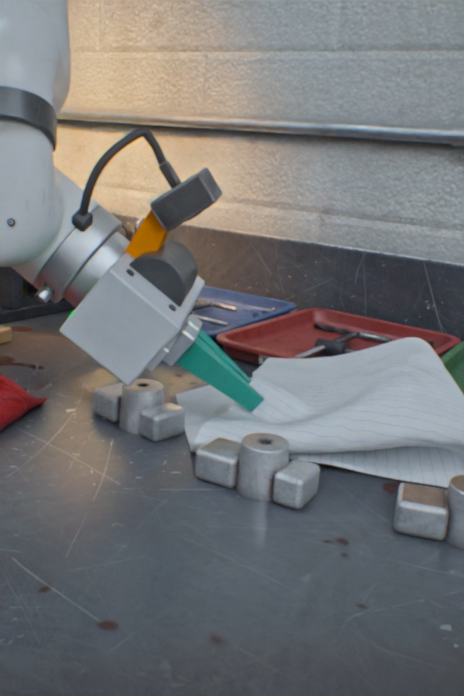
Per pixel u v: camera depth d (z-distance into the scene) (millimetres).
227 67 1012
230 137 1030
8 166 445
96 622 344
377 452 554
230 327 815
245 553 411
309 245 976
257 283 1032
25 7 446
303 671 322
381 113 906
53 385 656
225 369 548
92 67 1143
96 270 513
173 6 1041
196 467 493
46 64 452
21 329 828
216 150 1047
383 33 886
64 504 450
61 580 374
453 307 885
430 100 871
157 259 505
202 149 1061
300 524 447
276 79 975
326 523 450
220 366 547
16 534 413
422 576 401
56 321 874
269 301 978
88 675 311
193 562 399
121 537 418
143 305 485
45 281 516
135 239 520
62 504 450
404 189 908
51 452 521
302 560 408
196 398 630
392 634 351
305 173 978
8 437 541
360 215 948
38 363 714
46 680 306
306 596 376
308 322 924
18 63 437
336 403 570
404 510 437
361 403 526
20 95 436
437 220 893
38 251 482
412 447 548
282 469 470
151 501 462
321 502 476
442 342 852
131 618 349
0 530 416
